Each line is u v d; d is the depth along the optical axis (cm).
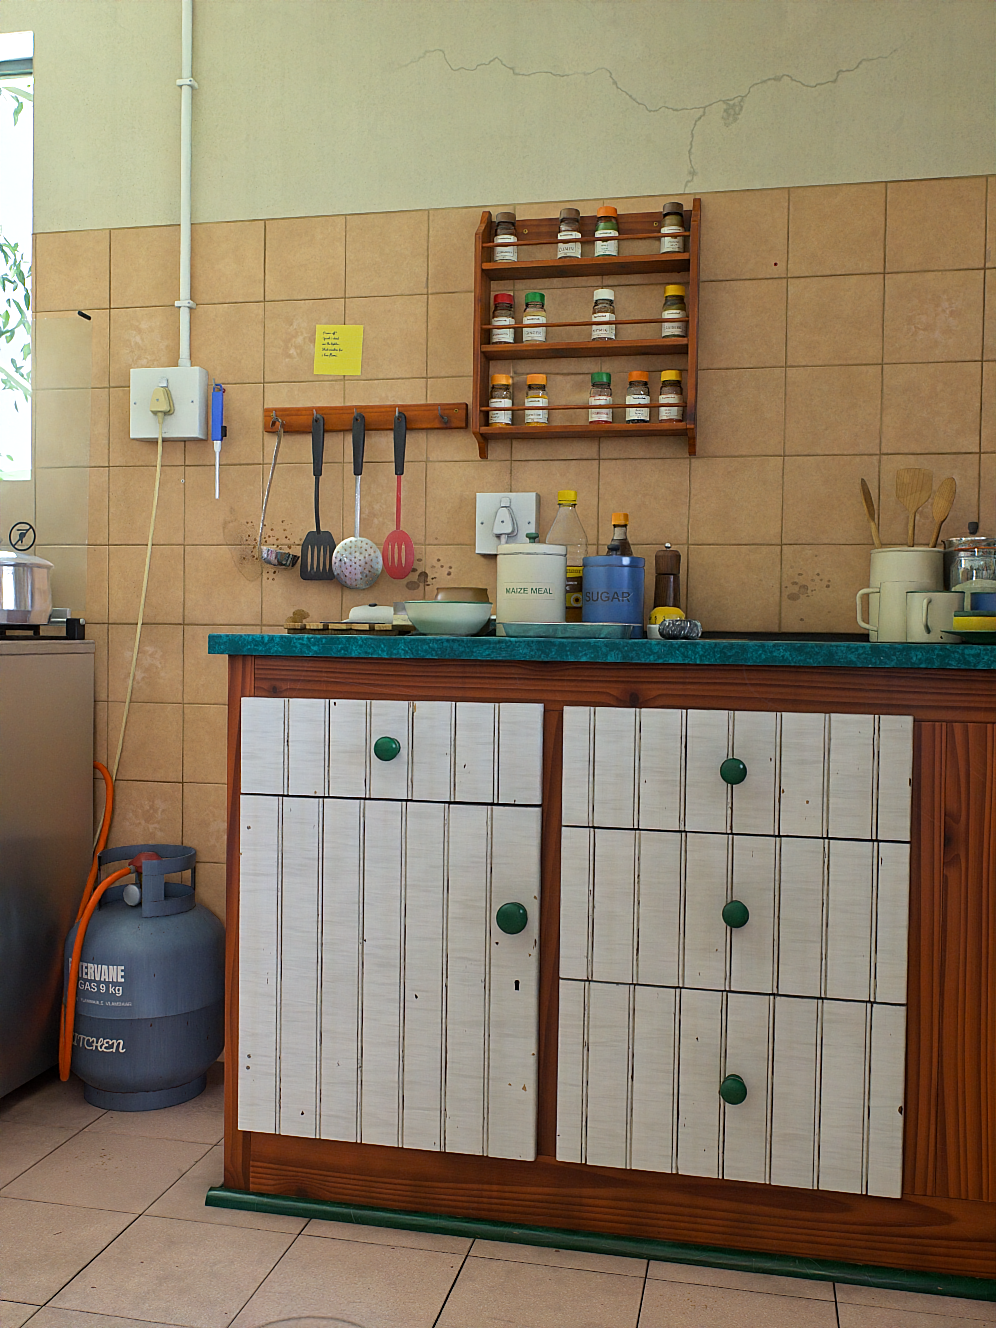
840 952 167.7
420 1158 183.5
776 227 224.5
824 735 167.7
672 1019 172.8
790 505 225.2
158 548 252.3
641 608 209.3
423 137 238.5
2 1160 203.9
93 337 254.2
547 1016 178.8
